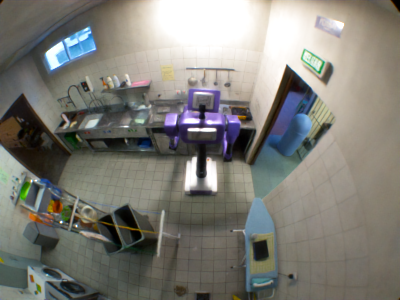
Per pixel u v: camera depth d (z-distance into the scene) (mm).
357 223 429
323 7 401
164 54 1893
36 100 1781
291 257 1020
